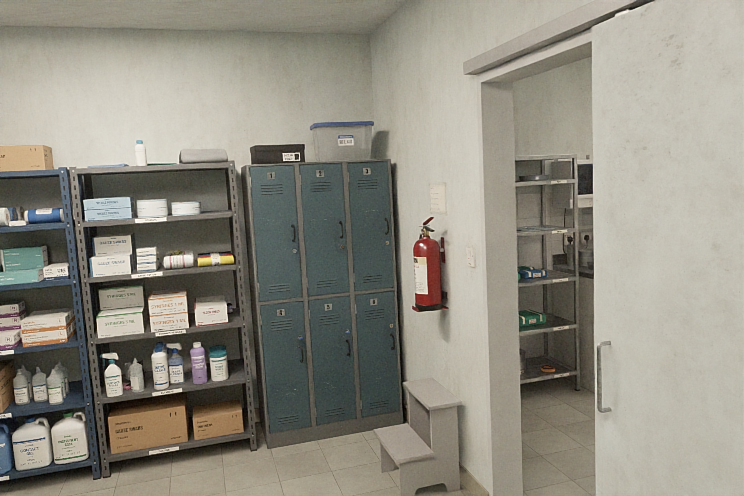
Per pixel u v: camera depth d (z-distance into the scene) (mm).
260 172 3493
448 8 2850
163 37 3701
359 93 4107
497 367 2746
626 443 1790
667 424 1621
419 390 3186
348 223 3683
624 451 1802
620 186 1722
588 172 4699
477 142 2675
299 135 4011
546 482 3108
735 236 1366
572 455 3386
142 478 3380
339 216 3661
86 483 3355
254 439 3646
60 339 3283
